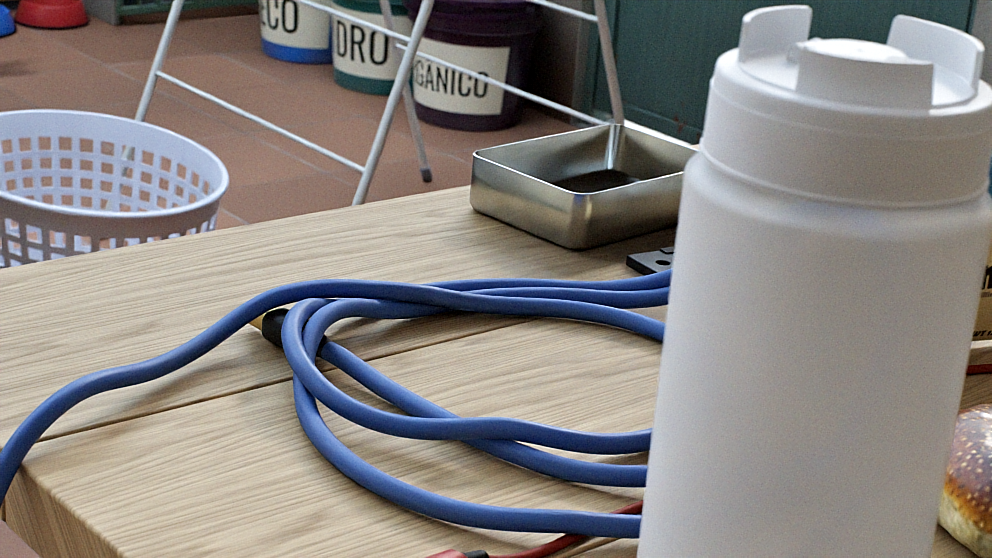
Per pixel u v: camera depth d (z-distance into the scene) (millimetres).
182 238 768
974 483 544
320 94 4025
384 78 4036
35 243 2445
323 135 3723
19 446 560
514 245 793
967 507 543
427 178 3467
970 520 542
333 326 689
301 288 669
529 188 800
